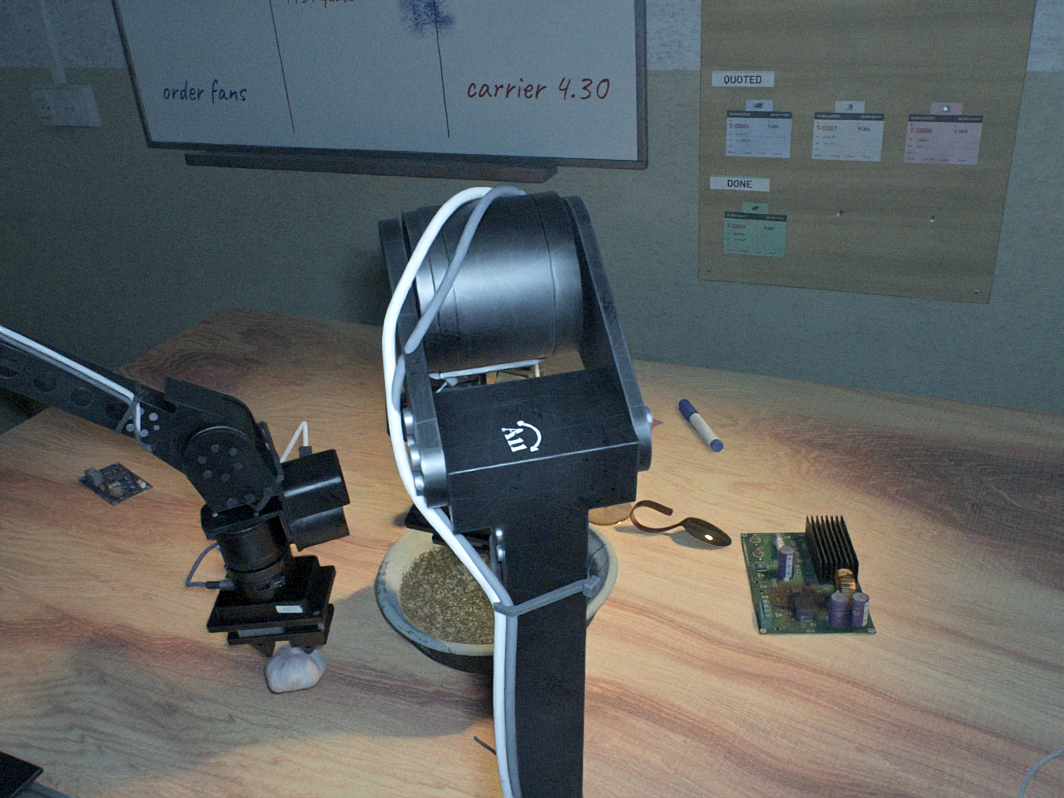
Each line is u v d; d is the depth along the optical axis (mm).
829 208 1626
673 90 1657
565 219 386
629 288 1859
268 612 873
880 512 1218
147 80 2067
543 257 380
